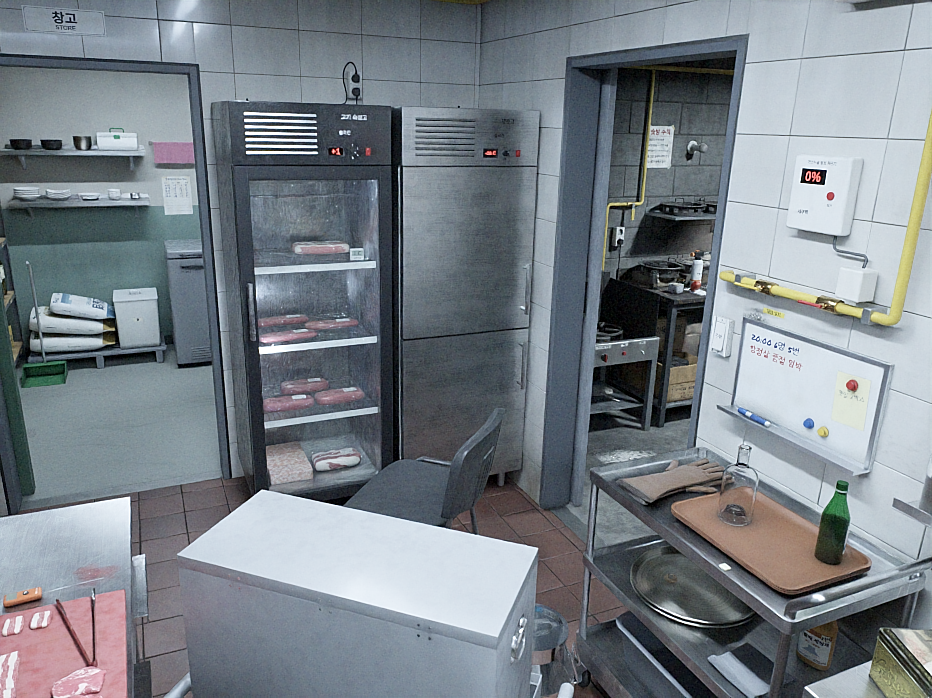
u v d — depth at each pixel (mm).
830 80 1910
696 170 4903
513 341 3506
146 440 4277
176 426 4480
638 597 2158
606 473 2268
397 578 1241
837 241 1940
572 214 3208
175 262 5262
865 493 1939
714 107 4818
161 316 5993
